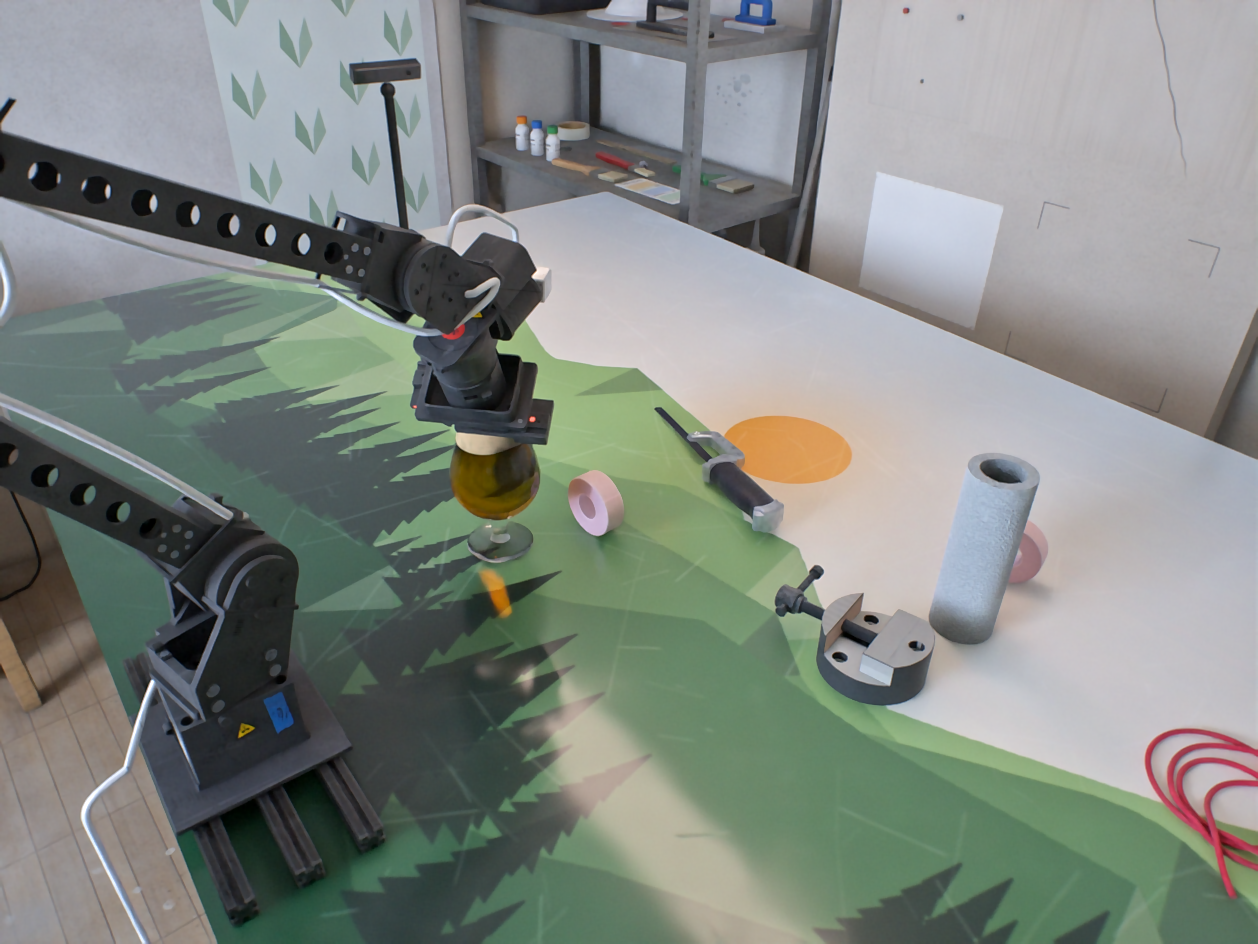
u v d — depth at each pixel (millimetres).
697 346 1433
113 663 857
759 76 2283
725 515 1062
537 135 2425
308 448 1174
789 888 675
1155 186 1554
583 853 698
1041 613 927
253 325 1483
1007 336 1863
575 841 706
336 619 910
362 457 1158
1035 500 1093
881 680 811
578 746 782
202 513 663
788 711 817
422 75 2383
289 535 1023
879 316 1536
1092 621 918
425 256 691
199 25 2012
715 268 1711
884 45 1851
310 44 2175
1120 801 741
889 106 1889
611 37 1969
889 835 713
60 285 2059
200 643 725
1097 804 738
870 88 1909
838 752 779
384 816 723
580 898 667
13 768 1759
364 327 1480
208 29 2026
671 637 894
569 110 2721
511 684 841
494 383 827
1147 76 1506
